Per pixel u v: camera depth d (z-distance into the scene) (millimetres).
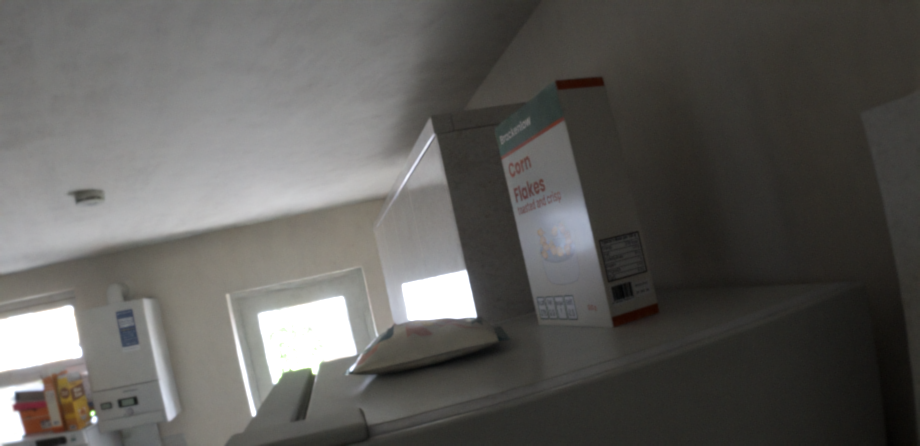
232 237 3518
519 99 1518
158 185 2061
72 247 2825
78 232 2497
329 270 3626
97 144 1453
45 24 822
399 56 1419
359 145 2228
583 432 433
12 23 780
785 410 476
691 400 456
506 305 1083
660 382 452
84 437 2688
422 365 669
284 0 1003
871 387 503
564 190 709
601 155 686
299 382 787
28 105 1085
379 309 3663
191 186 2211
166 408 3010
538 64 1353
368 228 3711
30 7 760
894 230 414
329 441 392
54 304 3315
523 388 463
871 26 504
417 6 1163
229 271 3489
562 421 430
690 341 480
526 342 707
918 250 393
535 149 759
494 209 1101
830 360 494
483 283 1079
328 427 403
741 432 463
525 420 424
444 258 1250
